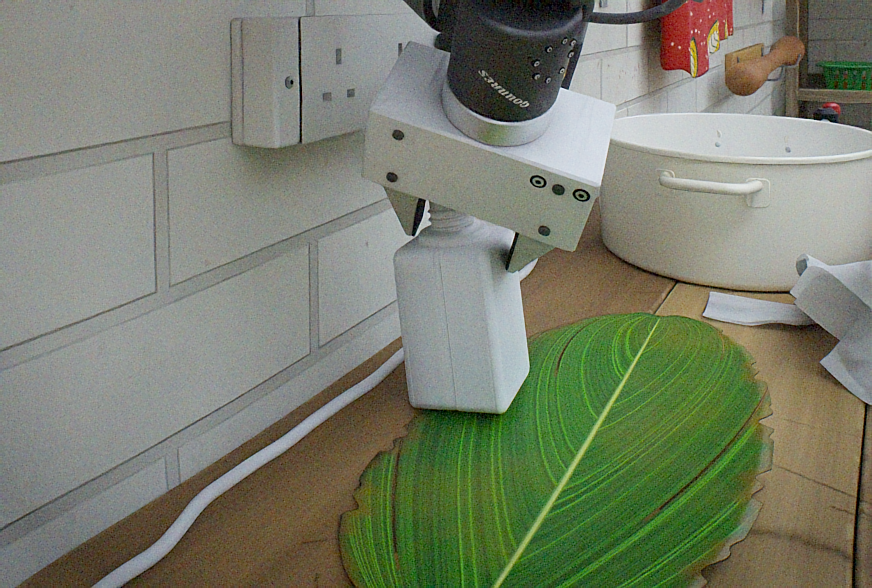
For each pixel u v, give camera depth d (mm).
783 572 300
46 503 313
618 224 699
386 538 332
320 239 476
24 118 311
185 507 354
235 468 377
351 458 399
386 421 436
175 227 379
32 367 312
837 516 333
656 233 658
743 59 1826
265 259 434
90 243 338
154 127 367
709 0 1205
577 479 373
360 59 456
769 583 294
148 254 365
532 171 369
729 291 626
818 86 2702
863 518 331
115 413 347
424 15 373
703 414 410
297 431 414
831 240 618
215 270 402
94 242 339
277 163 441
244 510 354
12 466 301
